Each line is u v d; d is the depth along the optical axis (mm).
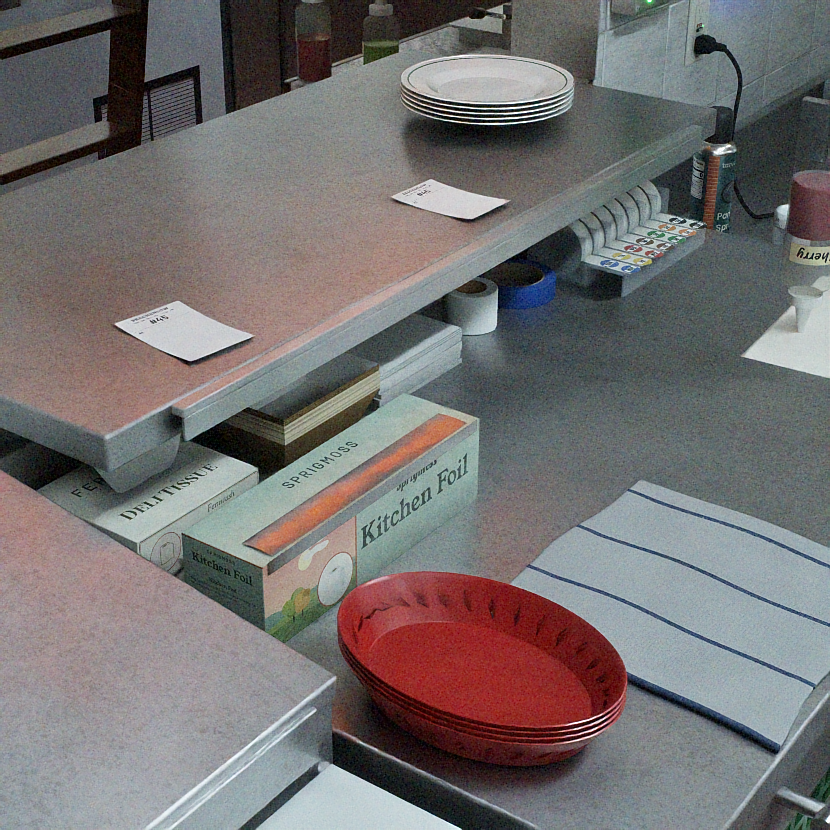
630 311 2027
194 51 4906
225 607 1269
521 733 1201
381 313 1609
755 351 1922
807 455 1693
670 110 2183
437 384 1840
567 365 1886
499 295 2027
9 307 1580
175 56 4843
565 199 1871
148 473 1526
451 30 3320
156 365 1464
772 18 2763
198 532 1374
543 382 1845
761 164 2822
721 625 1409
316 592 1407
